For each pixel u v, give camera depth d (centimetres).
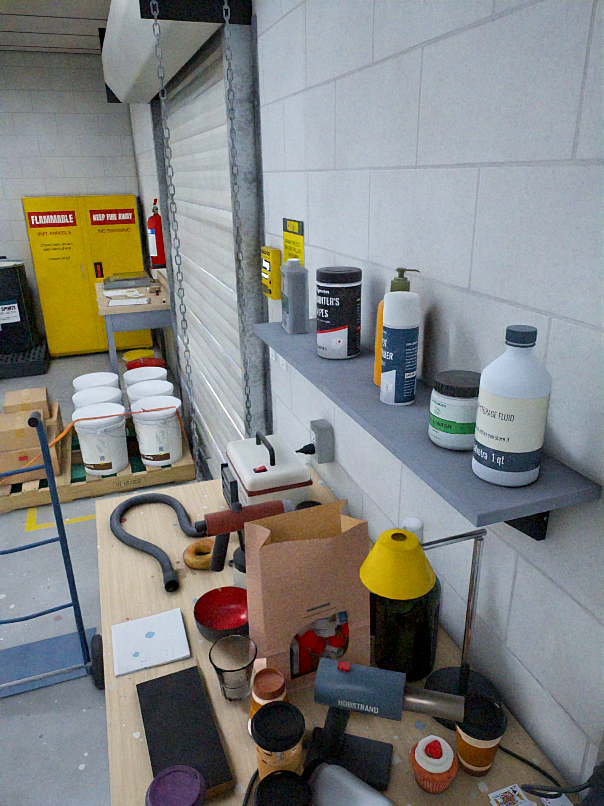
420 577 88.9
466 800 92.9
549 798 87.3
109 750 102.1
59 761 198.3
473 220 98.7
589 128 74.0
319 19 144.9
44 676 219.0
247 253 220.1
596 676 86.4
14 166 602.0
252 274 223.5
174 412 366.1
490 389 77.1
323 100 149.4
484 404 78.6
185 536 162.3
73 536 322.7
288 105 173.6
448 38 98.2
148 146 510.2
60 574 291.9
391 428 99.5
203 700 109.2
